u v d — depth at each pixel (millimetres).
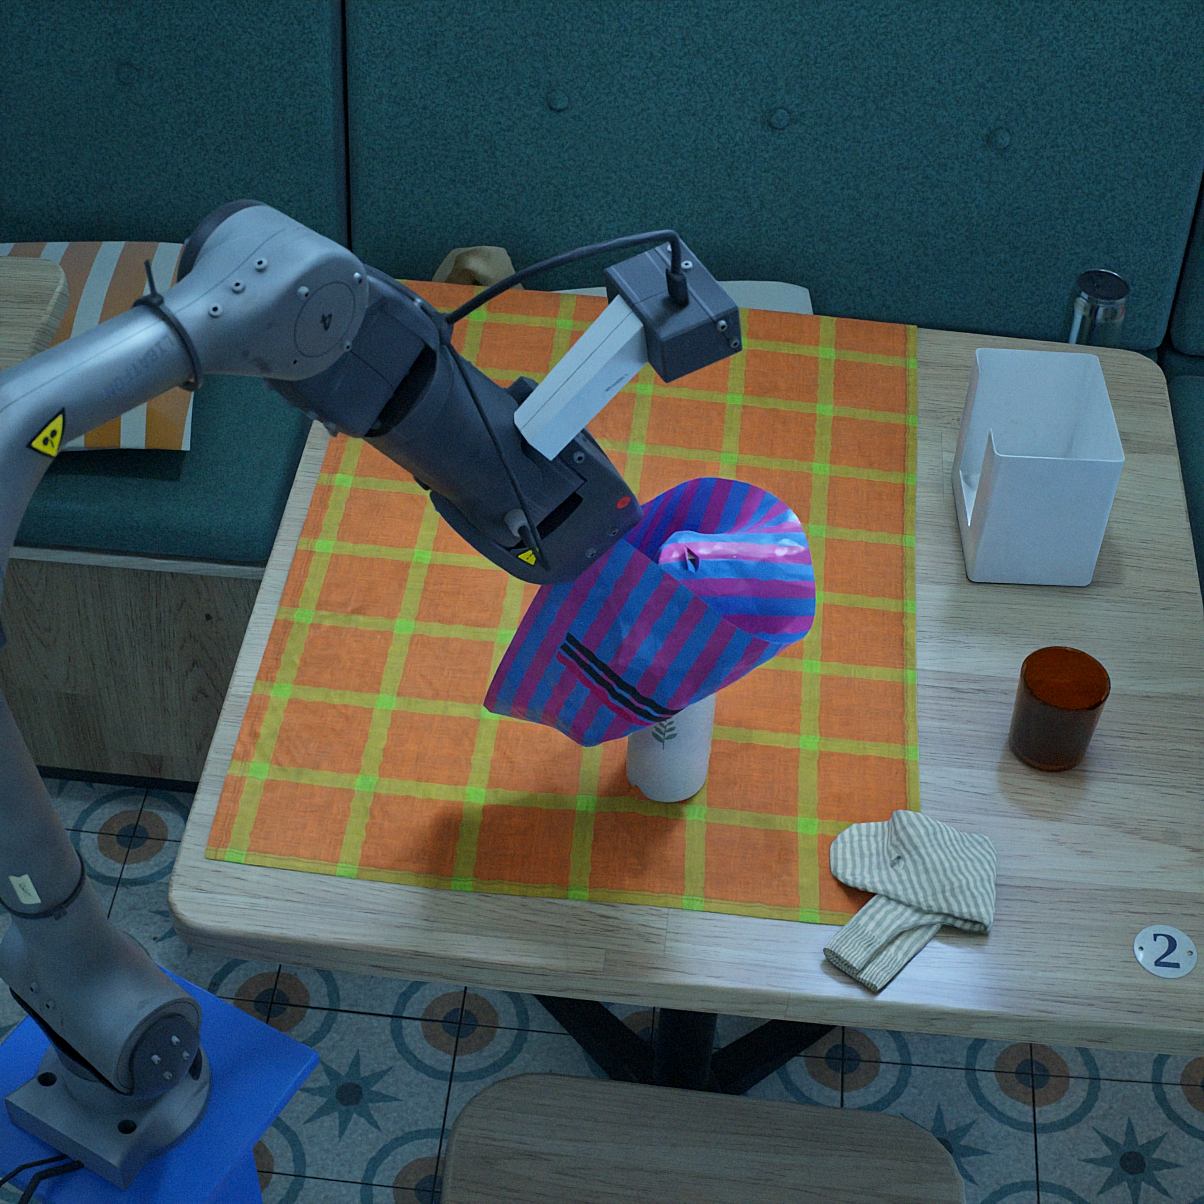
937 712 1408
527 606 1470
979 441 1565
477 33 1976
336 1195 1949
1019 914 1285
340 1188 1955
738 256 2111
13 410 830
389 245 2142
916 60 1949
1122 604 1490
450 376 1020
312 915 1270
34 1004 1104
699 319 1022
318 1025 2090
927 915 1269
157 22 1997
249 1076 1201
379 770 1355
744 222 2085
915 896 1271
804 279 2121
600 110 2018
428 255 2146
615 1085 1521
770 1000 1243
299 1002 2109
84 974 1062
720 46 1961
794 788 1354
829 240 2088
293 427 2039
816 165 2034
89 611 2052
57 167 2115
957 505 1551
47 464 852
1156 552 1532
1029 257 2077
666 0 1935
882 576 1503
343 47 2044
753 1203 1451
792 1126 1499
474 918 1272
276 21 1986
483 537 1108
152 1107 1157
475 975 1258
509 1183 1458
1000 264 2086
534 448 1080
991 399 1535
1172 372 2166
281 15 1981
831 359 1688
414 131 2053
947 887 1273
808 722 1397
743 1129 1496
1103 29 1906
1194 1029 1224
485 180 2082
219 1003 1237
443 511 1104
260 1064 1207
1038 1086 2058
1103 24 1903
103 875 2218
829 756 1375
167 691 2126
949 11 1912
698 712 1285
